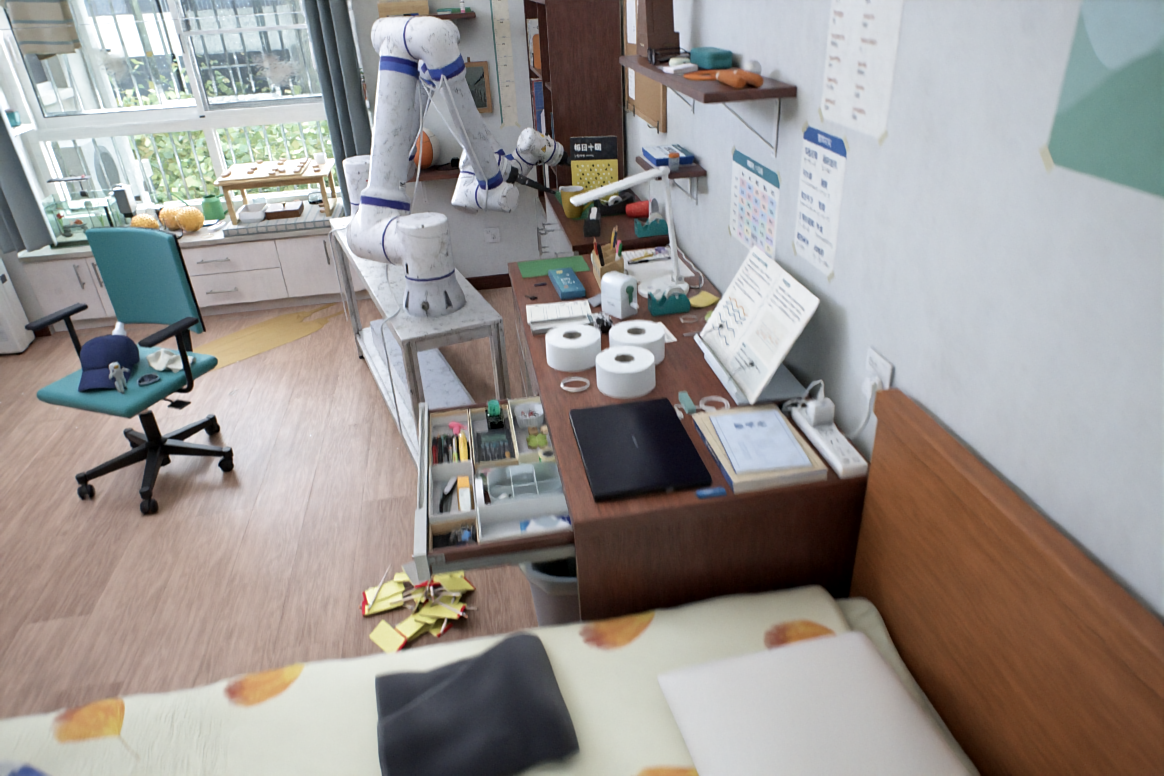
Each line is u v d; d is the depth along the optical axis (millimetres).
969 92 1114
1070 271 968
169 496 2825
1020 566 1048
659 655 1374
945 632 1251
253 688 1359
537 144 3053
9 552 2585
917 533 1298
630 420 1654
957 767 1047
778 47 1728
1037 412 1057
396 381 3132
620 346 1866
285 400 3431
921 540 1289
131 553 2550
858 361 1542
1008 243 1072
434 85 3125
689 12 2310
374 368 3355
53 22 3625
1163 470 869
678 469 1486
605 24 3107
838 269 1577
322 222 4173
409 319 2408
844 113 1473
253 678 1387
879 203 1391
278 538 2581
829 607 1454
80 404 2610
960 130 1144
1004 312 1098
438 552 1450
